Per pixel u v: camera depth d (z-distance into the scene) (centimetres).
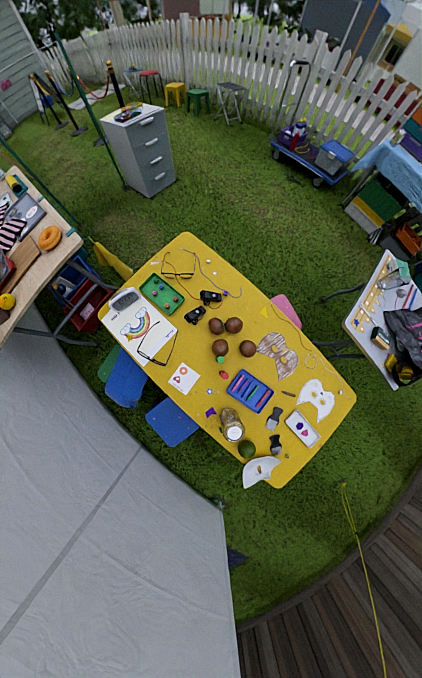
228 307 67.5
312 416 63.0
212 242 124.2
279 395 64.0
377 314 55.4
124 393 82.0
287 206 128.2
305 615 60.7
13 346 66.5
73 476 48.4
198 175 132.9
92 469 57.7
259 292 68.3
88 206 128.1
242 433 47.0
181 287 68.4
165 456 106.3
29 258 43.8
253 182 131.9
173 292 68.0
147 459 90.5
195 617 25.5
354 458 105.1
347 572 75.1
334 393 63.9
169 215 127.2
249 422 63.0
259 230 125.5
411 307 54.8
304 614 61.9
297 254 122.9
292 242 124.7
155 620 20.6
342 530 96.5
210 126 141.3
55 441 53.8
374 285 56.7
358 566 73.2
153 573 34.8
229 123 143.7
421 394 110.1
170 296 67.8
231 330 61.6
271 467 60.3
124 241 124.0
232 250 123.5
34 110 167.2
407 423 107.7
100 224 127.0
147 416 82.3
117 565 31.1
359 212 118.7
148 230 125.6
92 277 68.0
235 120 144.6
